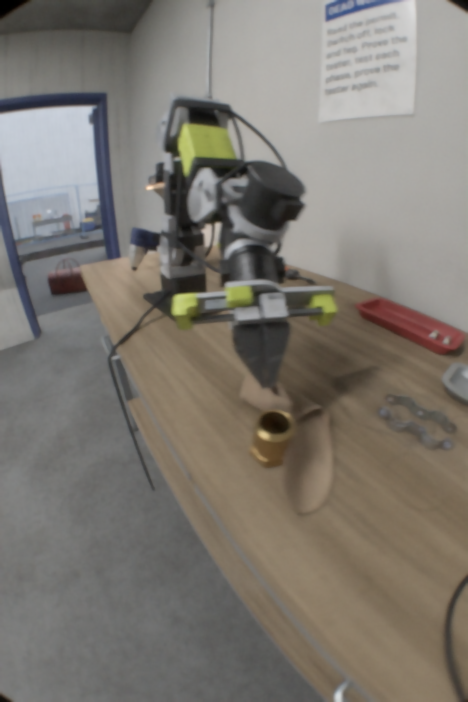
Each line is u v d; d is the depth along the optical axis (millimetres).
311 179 731
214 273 775
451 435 256
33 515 885
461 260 480
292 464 211
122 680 455
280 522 187
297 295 266
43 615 571
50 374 1735
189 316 249
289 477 202
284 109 693
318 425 273
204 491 229
